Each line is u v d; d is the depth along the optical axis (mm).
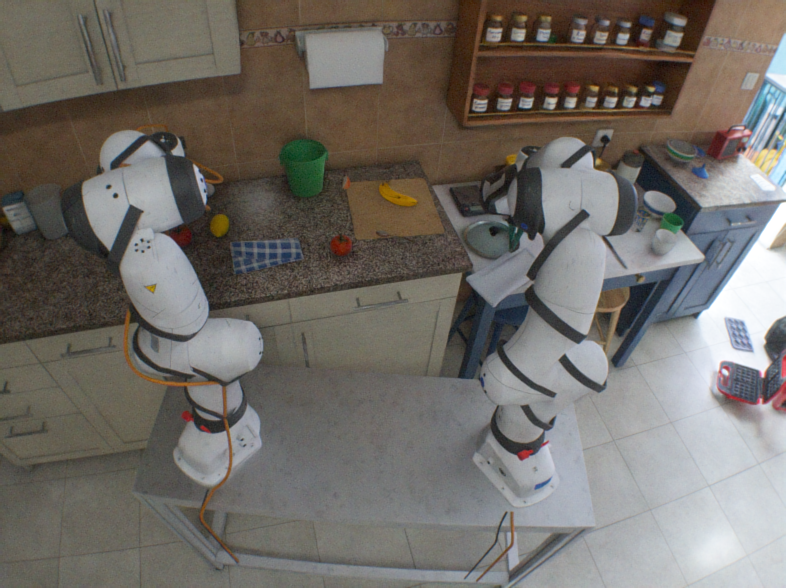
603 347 2211
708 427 2104
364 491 1087
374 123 1683
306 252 1473
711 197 1822
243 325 911
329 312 1500
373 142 1739
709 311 2606
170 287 700
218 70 1110
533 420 968
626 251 1743
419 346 1774
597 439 2056
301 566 1540
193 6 992
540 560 1282
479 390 1283
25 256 1409
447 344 2369
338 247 1430
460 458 1153
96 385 1485
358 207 1626
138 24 983
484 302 1654
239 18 1309
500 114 1594
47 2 882
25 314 1254
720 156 2016
